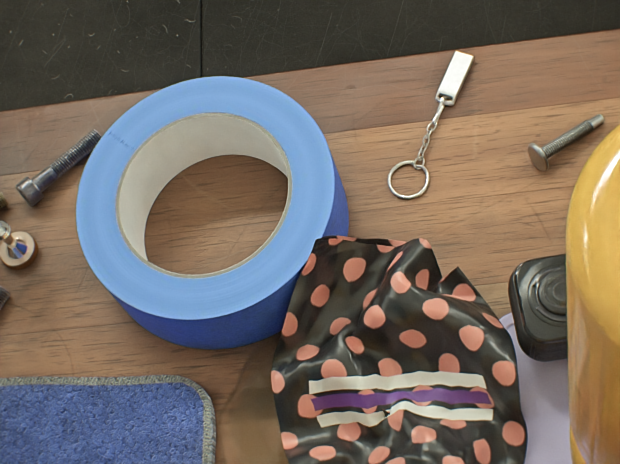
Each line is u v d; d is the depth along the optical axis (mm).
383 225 598
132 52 1693
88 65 1697
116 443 573
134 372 590
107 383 585
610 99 603
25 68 1714
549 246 579
